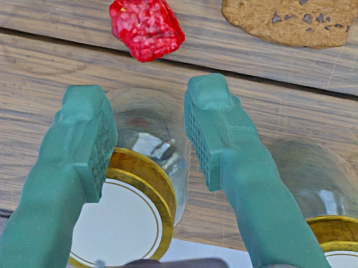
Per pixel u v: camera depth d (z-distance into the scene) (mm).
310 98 265
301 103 267
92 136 149
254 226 120
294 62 256
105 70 265
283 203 124
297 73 259
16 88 273
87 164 139
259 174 134
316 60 255
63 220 127
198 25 250
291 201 125
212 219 308
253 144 144
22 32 269
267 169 135
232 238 314
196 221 309
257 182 132
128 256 196
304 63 256
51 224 122
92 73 266
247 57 256
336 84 260
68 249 130
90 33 255
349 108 267
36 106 277
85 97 155
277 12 231
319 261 109
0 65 267
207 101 156
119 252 195
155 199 182
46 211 125
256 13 232
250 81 264
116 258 197
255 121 274
